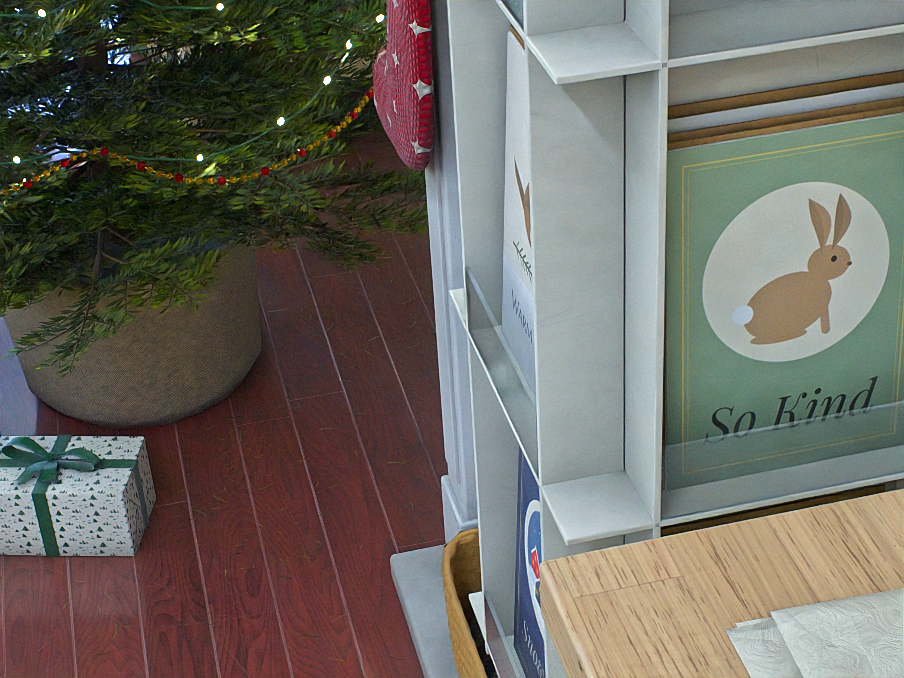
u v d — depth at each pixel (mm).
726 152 733
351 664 1918
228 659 1936
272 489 2200
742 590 655
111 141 1953
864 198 760
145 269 2052
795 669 616
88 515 2068
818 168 747
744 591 655
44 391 2326
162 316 2213
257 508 2168
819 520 688
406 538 2101
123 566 2086
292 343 2494
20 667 1944
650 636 637
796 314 782
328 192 2892
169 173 1857
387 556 2074
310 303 2587
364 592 2020
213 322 2271
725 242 754
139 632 1983
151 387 2272
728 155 734
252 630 1975
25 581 2072
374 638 1952
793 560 669
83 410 2302
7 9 1979
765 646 627
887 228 771
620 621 645
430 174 1691
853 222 765
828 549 673
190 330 2248
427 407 2337
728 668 620
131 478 2082
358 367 2431
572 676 650
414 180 2056
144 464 2138
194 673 1920
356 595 2016
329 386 2394
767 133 735
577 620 646
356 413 2333
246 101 1964
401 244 2726
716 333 777
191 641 1965
